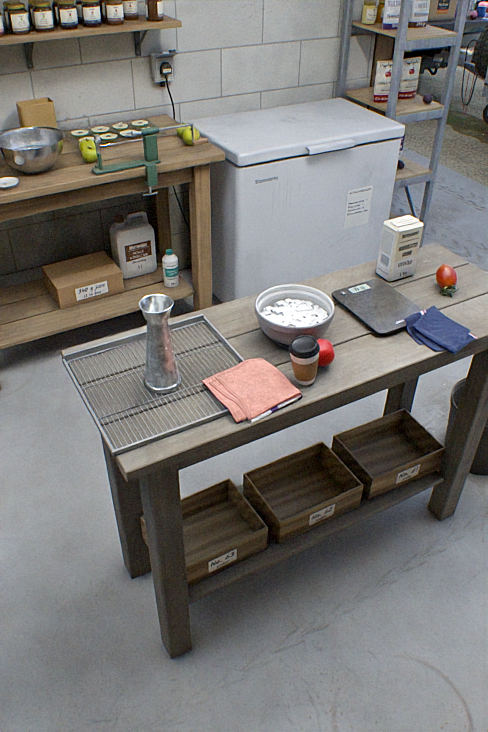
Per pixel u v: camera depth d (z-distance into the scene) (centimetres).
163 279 300.2
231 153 263.8
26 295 293.4
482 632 186.6
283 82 319.5
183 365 147.5
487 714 167.5
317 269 317.8
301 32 308.7
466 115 592.4
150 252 303.8
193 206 271.1
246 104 316.3
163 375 136.6
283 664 178.7
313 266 315.3
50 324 275.2
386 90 319.0
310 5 302.9
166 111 297.8
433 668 177.9
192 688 172.9
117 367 146.6
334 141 278.6
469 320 163.9
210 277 293.7
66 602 193.0
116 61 273.6
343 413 262.5
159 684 173.6
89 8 238.9
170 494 137.4
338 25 316.3
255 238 287.6
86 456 241.4
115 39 268.2
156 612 191.0
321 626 188.1
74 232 309.1
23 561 204.2
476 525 218.0
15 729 162.9
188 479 233.2
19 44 250.8
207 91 302.3
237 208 275.2
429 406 266.5
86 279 283.9
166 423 132.2
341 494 189.9
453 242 384.6
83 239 313.6
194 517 193.8
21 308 284.9
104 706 168.5
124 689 172.3
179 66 288.7
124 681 174.1
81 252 317.0
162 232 321.3
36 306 286.3
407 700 170.7
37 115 255.3
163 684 173.7
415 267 185.2
